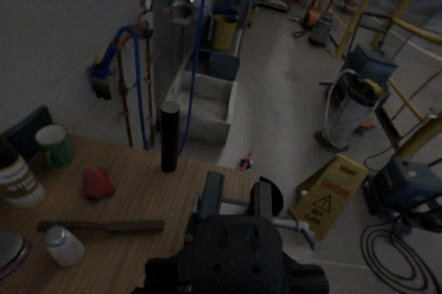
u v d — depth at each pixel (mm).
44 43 620
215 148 2063
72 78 769
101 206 581
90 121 960
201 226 120
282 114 2635
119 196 610
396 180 1688
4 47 541
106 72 877
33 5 589
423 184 1613
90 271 474
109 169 661
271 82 3108
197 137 2057
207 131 1992
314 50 4333
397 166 1720
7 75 549
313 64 3831
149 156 721
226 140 2071
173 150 623
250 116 2495
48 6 621
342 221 1778
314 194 1504
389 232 1770
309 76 3470
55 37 651
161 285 185
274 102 2778
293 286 174
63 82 726
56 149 582
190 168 718
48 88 665
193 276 117
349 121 2122
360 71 2493
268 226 119
